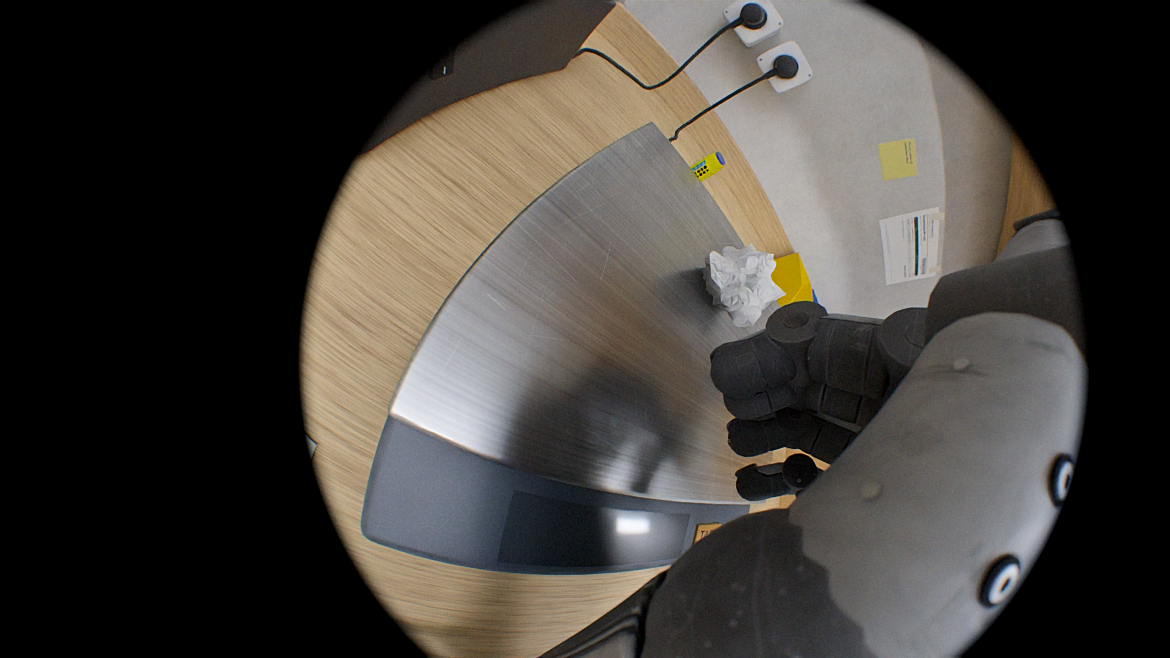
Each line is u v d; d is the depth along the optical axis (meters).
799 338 0.077
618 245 0.116
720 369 0.092
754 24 0.131
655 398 0.126
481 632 0.058
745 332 0.223
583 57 0.147
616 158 0.118
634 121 0.217
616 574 0.145
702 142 0.337
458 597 0.060
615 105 0.192
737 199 0.431
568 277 0.093
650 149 0.144
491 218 0.107
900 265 0.454
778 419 0.124
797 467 0.125
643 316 0.126
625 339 0.115
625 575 0.150
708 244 0.191
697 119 0.299
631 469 0.108
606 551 0.104
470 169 0.090
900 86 0.153
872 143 0.261
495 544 0.064
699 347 0.163
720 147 0.340
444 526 0.051
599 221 0.107
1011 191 0.157
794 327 0.082
